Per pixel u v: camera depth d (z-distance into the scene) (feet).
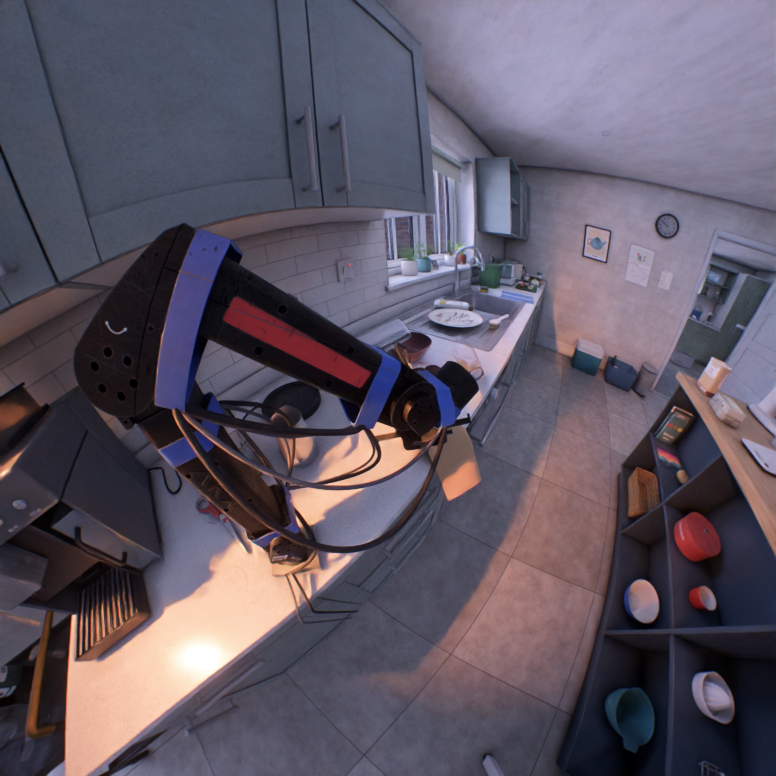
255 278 0.368
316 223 2.074
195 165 0.528
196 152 0.491
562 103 1.483
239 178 0.733
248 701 1.006
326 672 1.596
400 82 0.924
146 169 0.373
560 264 6.594
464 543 3.350
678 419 2.022
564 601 1.978
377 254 3.037
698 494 1.119
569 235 5.693
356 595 1.746
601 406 5.528
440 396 0.865
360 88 0.793
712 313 5.512
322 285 2.572
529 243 7.004
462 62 1.216
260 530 0.685
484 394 2.037
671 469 1.886
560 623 1.706
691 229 2.231
